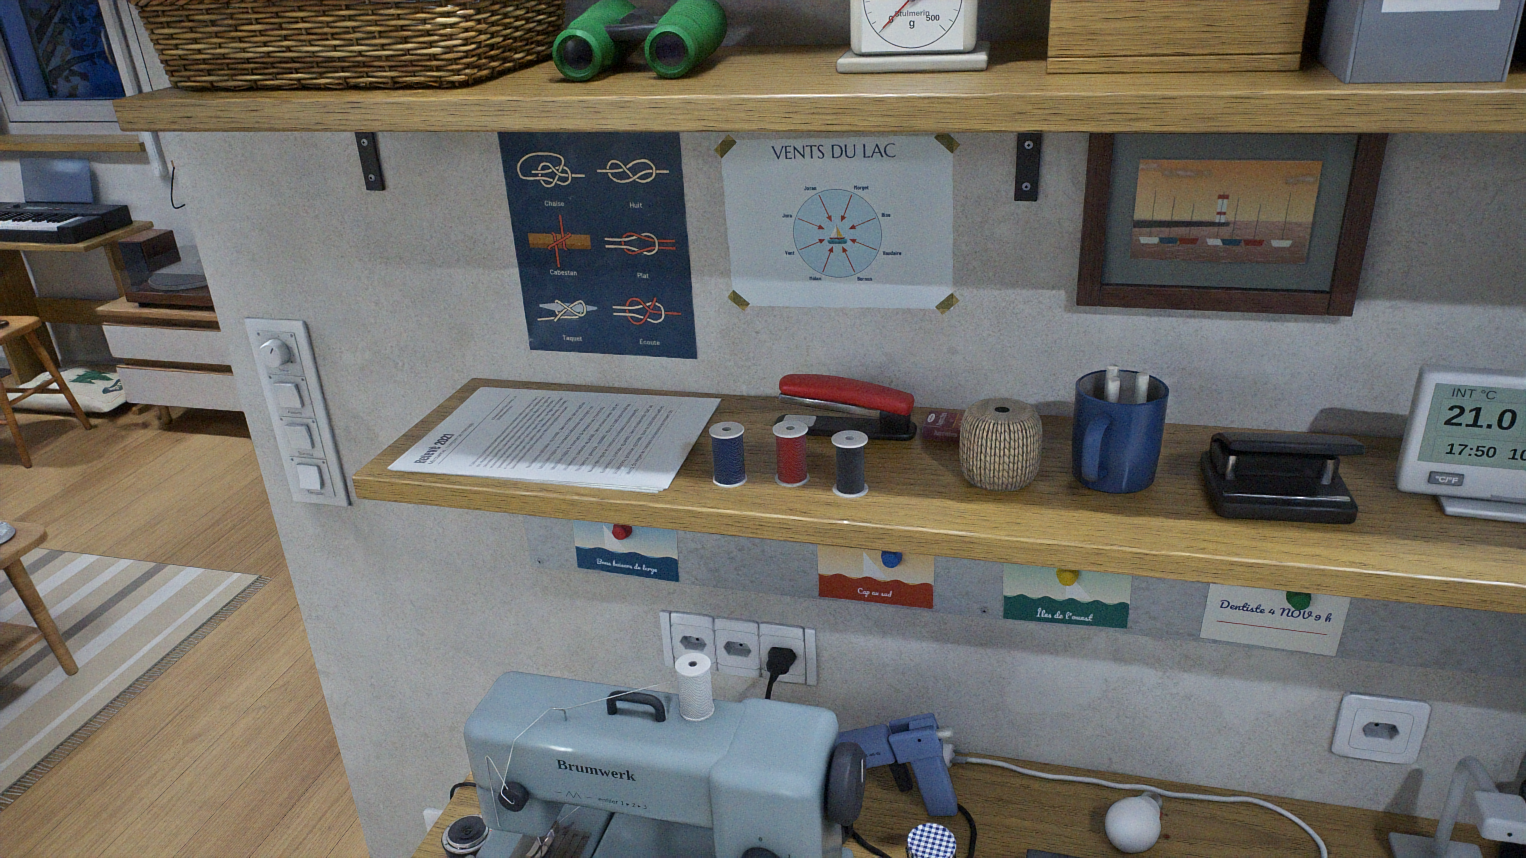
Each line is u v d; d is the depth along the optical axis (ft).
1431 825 4.132
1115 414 3.212
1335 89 2.361
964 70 2.839
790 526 3.330
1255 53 2.595
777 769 3.237
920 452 3.648
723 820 3.309
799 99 2.660
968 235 3.659
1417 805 4.165
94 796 8.082
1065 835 4.178
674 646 4.755
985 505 3.317
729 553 4.468
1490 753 3.990
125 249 13.427
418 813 5.762
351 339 4.518
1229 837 4.130
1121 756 4.424
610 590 4.746
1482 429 3.052
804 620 4.542
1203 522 3.168
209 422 14.050
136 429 13.970
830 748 3.368
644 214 3.929
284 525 5.091
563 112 2.834
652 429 3.883
